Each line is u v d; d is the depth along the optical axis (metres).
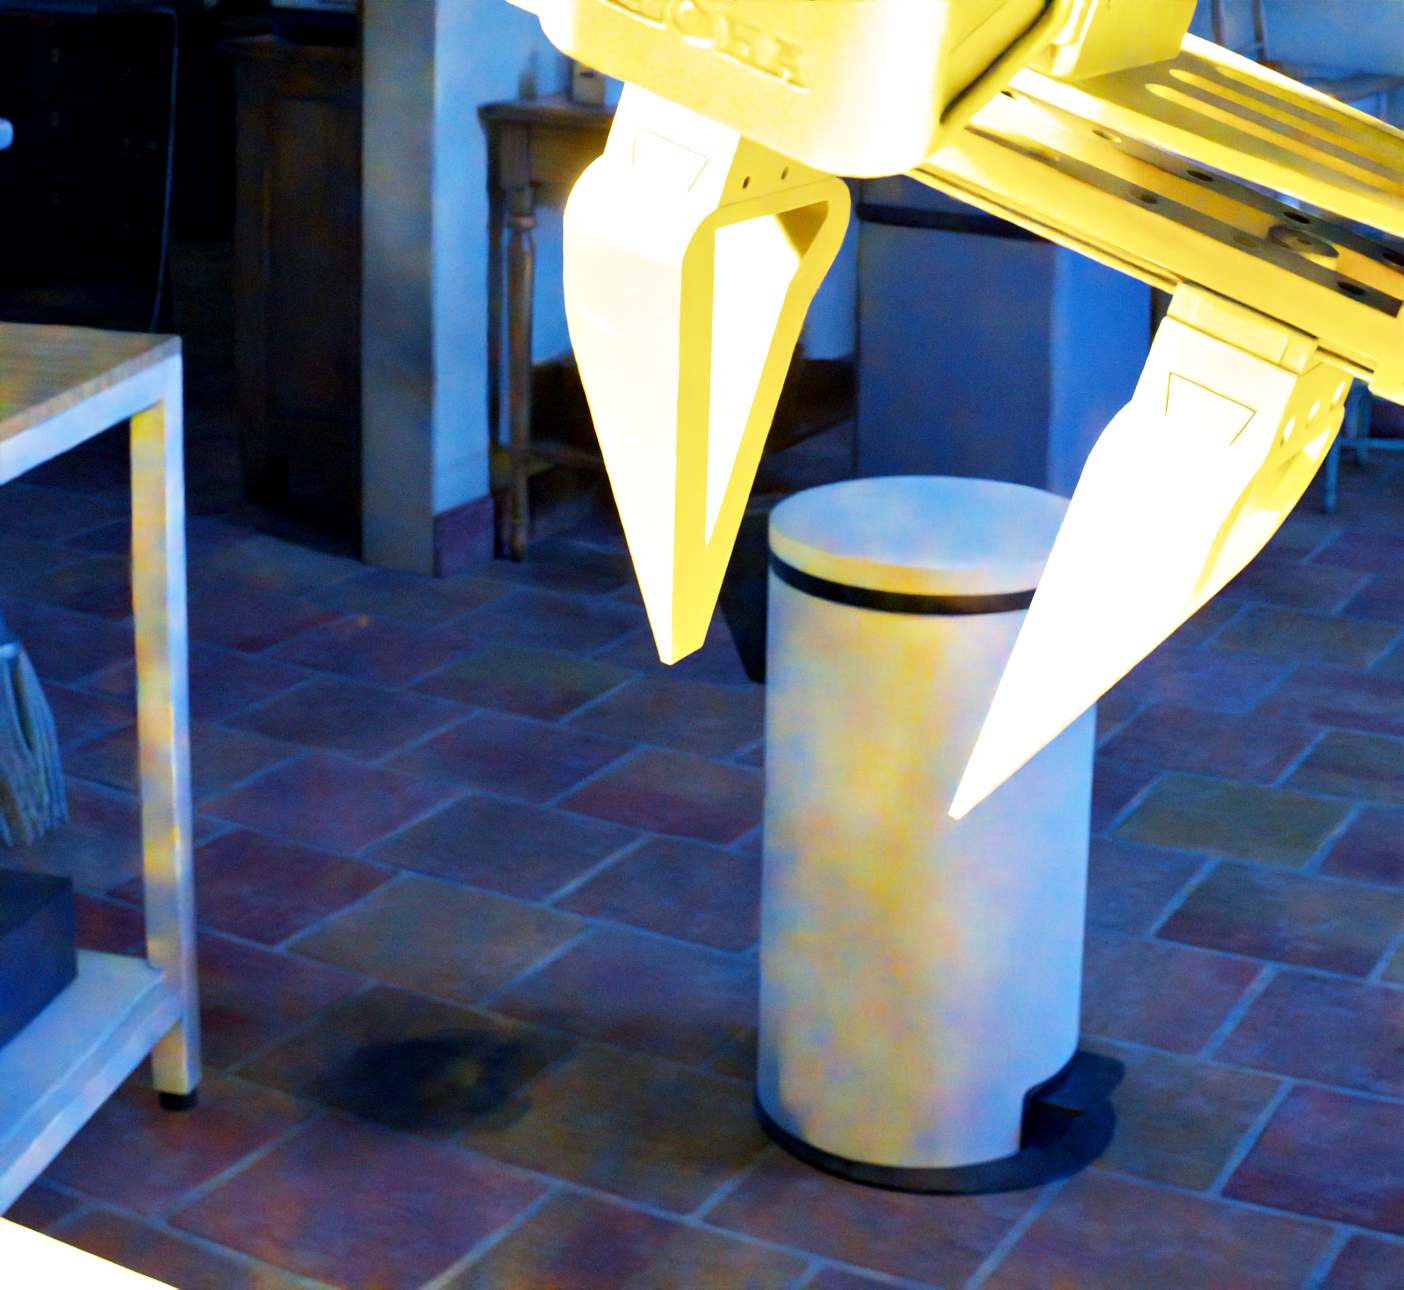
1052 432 3.905
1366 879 2.952
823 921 2.246
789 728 2.270
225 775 3.172
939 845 2.207
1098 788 3.241
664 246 0.352
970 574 2.188
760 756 3.331
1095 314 3.980
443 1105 2.350
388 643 3.732
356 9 4.084
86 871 2.846
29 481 4.525
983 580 2.190
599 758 3.301
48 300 6.193
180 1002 2.283
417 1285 2.030
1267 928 2.811
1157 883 2.938
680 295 0.354
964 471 3.981
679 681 3.617
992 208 0.344
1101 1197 2.215
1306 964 2.715
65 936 2.230
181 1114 2.297
